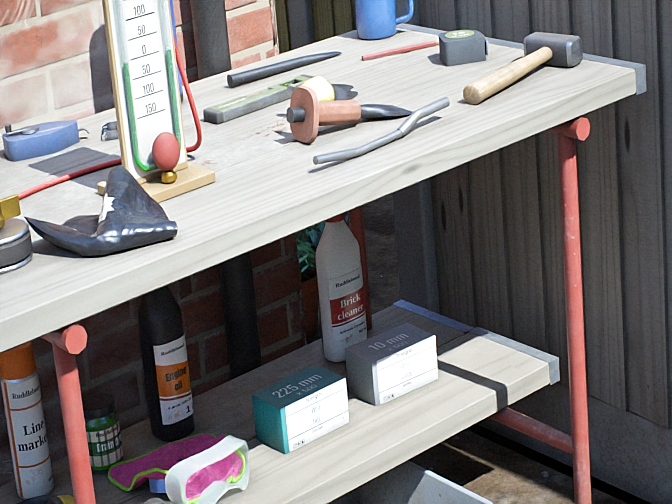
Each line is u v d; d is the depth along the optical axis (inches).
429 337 118.51
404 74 112.42
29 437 108.49
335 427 114.13
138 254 85.98
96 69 116.23
